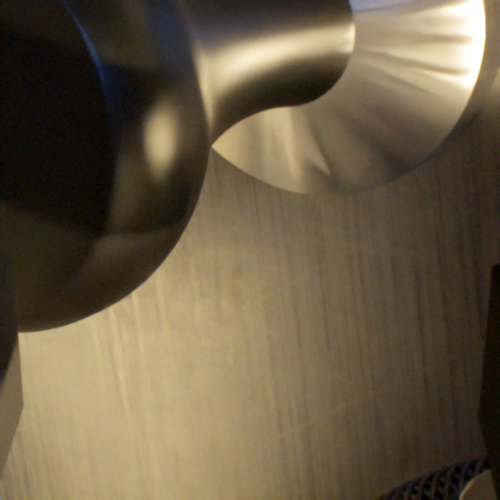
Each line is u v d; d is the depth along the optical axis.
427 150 0.187
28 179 0.128
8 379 0.106
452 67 0.181
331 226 0.209
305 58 0.173
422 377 0.207
